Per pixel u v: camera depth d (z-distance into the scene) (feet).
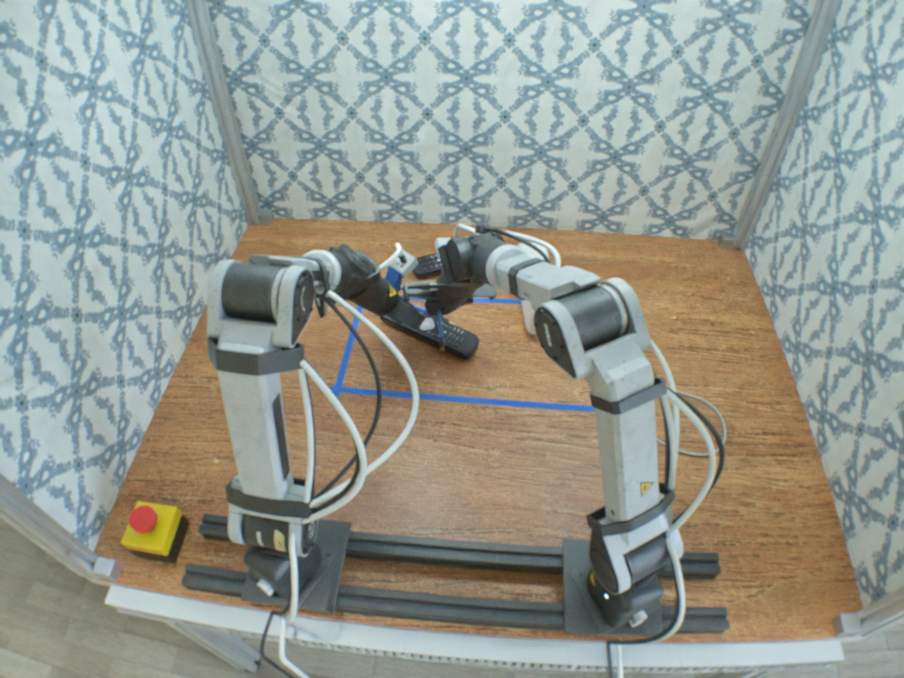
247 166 4.004
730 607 2.382
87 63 2.321
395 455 2.968
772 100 3.272
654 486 1.908
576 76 3.336
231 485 2.084
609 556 1.945
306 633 2.370
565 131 3.621
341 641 2.349
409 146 3.815
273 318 1.822
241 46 3.355
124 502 2.773
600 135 3.614
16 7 1.838
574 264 3.954
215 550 2.614
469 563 2.505
